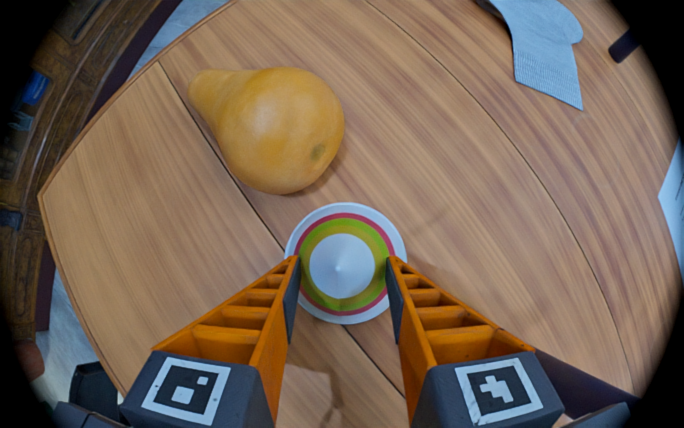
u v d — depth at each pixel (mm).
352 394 180
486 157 193
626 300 174
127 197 201
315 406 180
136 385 57
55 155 822
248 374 67
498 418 50
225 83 155
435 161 194
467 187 191
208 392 59
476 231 188
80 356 935
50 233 203
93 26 710
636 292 174
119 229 199
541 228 186
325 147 157
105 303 193
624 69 197
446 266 186
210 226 195
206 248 194
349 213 170
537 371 61
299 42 208
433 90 199
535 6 193
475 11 207
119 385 185
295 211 194
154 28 1048
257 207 195
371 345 183
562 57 197
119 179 203
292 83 136
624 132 190
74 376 177
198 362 68
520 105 196
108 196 202
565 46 197
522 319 180
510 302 182
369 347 183
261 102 132
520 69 197
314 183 195
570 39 200
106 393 225
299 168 150
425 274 186
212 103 157
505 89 198
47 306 940
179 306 190
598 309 176
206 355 86
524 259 184
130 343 189
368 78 202
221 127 144
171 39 1073
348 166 196
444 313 95
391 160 195
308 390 181
